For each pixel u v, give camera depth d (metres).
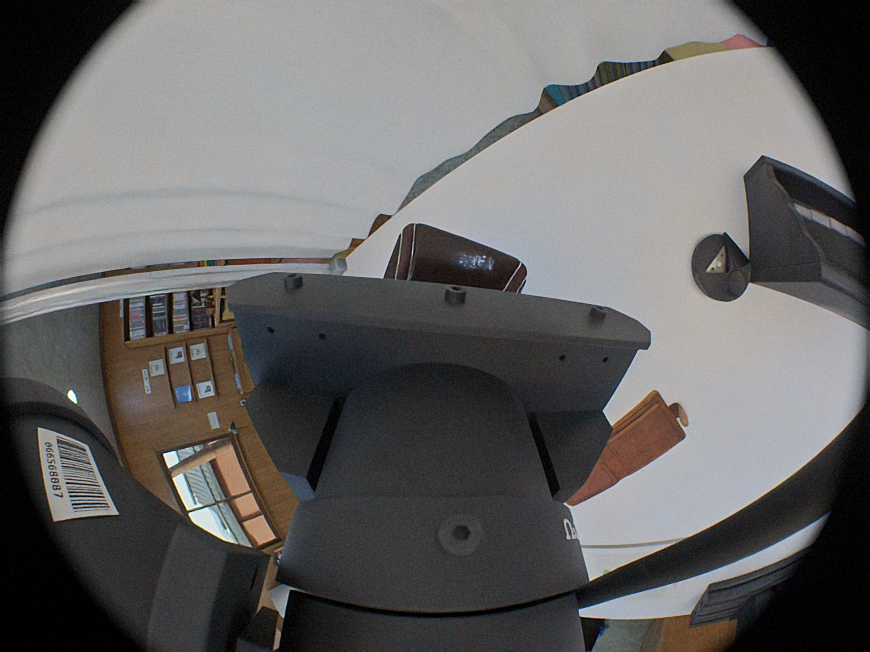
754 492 0.083
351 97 0.174
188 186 0.168
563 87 0.231
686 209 0.152
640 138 0.163
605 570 0.208
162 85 0.058
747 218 0.103
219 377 2.555
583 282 0.240
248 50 0.080
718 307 0.144
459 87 0.196
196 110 0.106
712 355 0.151
